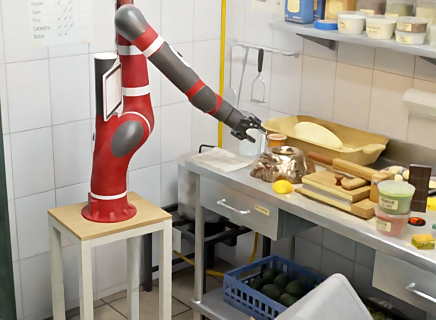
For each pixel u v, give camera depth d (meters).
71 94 3.198
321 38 3.098
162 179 3.677
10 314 3.308
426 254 2.170
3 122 3.018
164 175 3.679
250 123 2.843
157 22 3.401
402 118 2.952
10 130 3.049
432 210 2.504
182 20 3.495
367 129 3.104
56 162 3.239
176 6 3.449
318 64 3.243
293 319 1.864
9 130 3.047
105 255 3.563
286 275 3.176
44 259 3.332
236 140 3.775
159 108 3.544
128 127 2.591
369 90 3.053
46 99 3.123
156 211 2.770
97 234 2.568
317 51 3.232
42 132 3.152
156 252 3.782
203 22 3.584
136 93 2.736
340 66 3.148
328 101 3.240
